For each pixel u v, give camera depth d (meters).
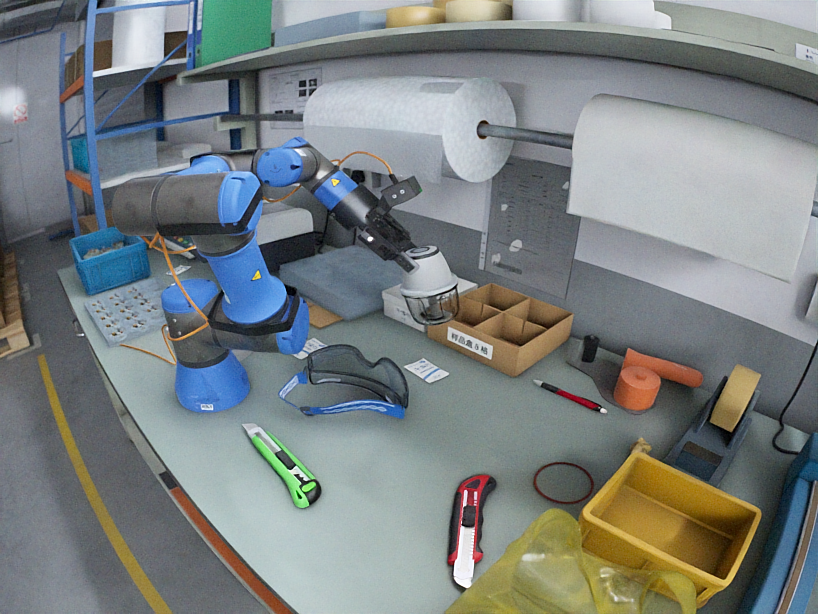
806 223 0.422
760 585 0.338
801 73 0.324
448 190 1.116
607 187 0.611
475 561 0.476
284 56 1.003
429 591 0.445
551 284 1.018
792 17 0.423
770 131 0.459
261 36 1.243
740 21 0.485
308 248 1.261
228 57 1.206
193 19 1.117
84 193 4.392
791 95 0.507
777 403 0.715
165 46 1.534
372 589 0.446
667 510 0.517
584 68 0.762
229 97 1.587
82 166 1.680
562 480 0.599
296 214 1.193
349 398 0.766
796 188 0.419
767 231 0.467
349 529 0.527
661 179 0.550
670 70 0.649
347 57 1.158
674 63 0.600
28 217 4.290
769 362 0.711
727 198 0.493
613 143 0.579
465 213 1.109
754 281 0.693
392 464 0.633
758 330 0.713
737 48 0.353
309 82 1.301
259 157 0.645
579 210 0.657
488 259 1.113
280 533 0.513
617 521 0.512
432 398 0.770
